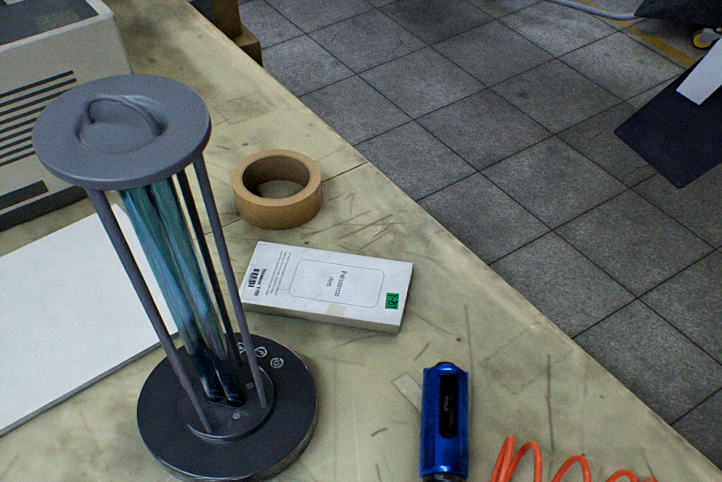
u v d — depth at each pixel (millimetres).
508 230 2050
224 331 779
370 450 696
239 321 534
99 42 754
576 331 1840
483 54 2567
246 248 851
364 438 703
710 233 2051
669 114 507
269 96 1026
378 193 909
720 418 1692
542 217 2083
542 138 2294
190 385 571
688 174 523
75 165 359
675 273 1960
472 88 2447
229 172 930
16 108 754
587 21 2702
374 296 785
